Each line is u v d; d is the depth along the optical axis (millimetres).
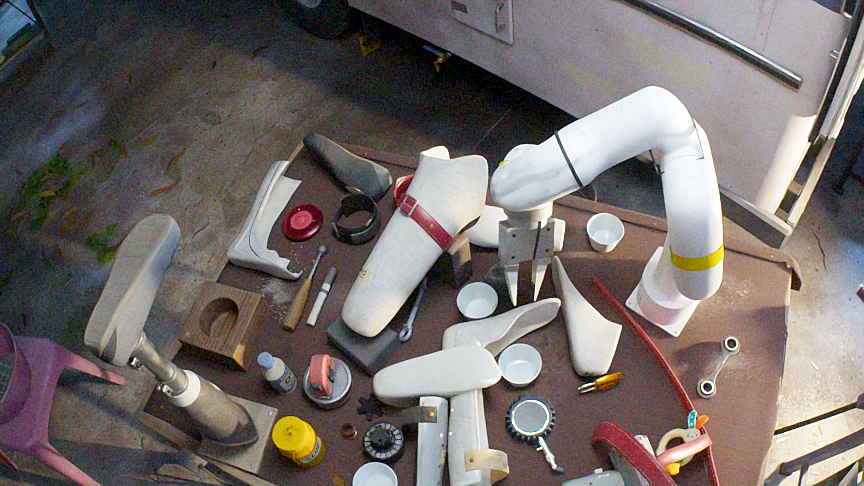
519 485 990
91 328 696
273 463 1062
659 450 963
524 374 1109
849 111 2524
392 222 1084
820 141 1804
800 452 1667
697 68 1525
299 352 1195
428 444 984
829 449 1368
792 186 1687
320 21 3074
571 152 779
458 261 1163
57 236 2678
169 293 2381
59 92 3482
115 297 724
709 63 1479
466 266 1204
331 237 1352
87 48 3761
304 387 1105
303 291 1246
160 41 3577
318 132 2810
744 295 1136
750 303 1123
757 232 1716
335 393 1093
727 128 1581
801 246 2129
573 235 1276
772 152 1497
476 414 993
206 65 3298
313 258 1325
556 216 1310
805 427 1713
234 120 2955
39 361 1739
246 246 1295
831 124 1186
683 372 1065
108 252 2550
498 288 1186
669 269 1018
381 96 2900
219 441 997
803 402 1770
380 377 1057
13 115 3462
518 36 2015
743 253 1190
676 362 1079
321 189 1438
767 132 1468
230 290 1210
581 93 1980
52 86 3556
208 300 1202
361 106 2876
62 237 2667
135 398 2108
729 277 1165
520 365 1120
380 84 2954
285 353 1197
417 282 1091
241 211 2588
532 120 2685
